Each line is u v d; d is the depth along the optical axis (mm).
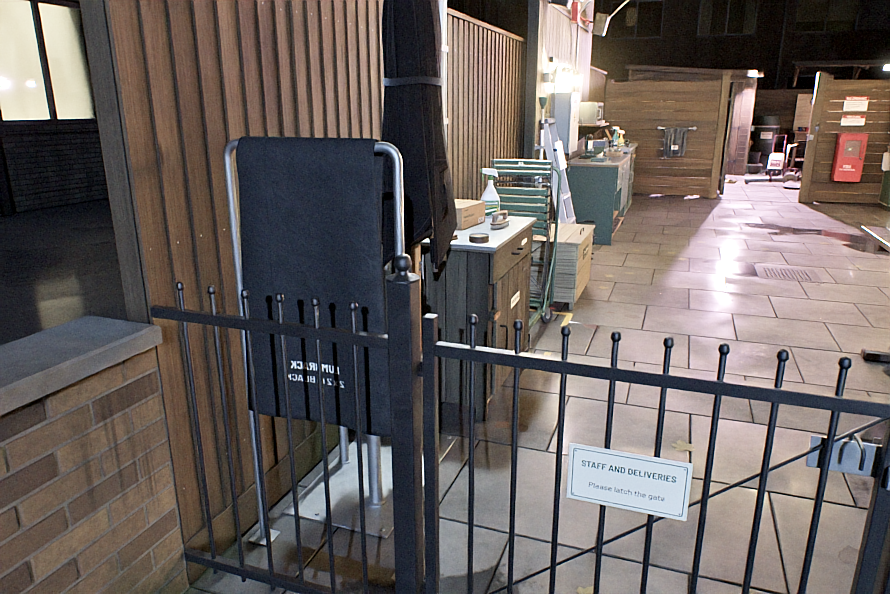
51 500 1531
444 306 2990
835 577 2066
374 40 2852
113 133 1651
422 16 2262
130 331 1714
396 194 1714
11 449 1424
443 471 2664
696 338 4187
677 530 2293
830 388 3446
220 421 2096
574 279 4683
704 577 2072
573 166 6886
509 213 4355
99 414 1639
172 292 1848
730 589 2015
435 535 1625
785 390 1239
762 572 2087
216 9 1899
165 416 1864
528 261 3532
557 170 4321
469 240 2903
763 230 7822
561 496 2494
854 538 2252
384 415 1877
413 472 1577
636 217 8734
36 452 1483
